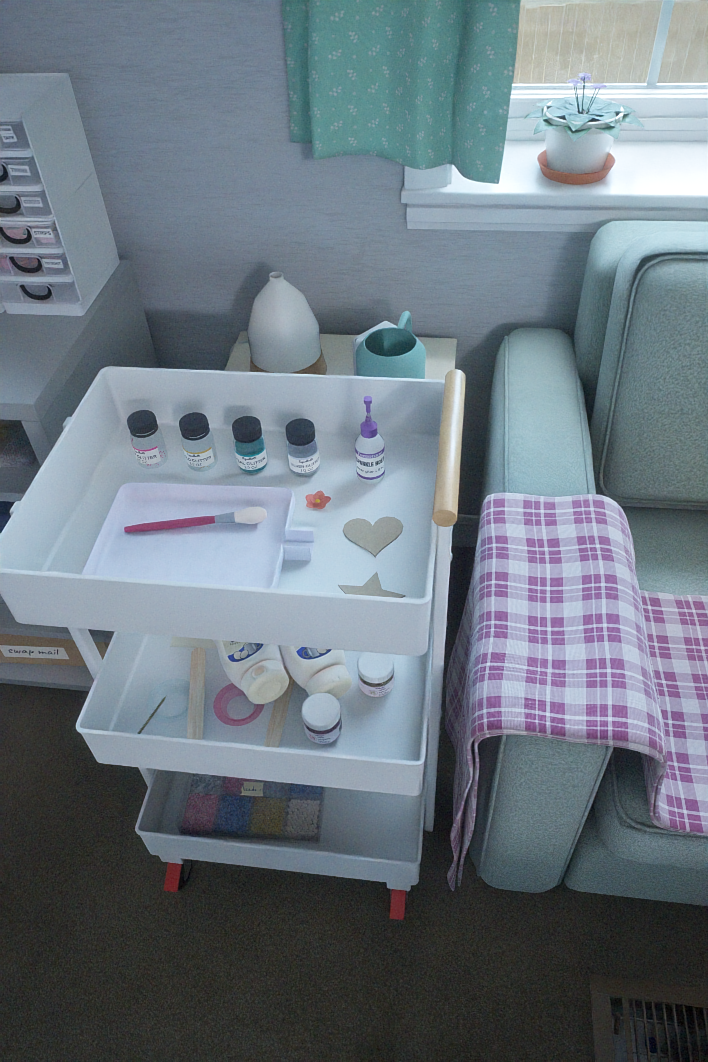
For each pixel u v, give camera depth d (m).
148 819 1.195
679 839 0.906
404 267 1.329
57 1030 1.156
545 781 0.860
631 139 1.307
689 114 1.278
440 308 1.375
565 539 0.954
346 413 0.955
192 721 1.023
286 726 1.024
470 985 1.173
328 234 1.305
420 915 1.244
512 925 1.228
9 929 1.256
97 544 0.836
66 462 0.874
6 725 1.514
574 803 0.892
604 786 0.958
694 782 0.917
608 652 0.833
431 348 1.360
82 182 1.126
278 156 1.224
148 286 1.419
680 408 1.096
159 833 1.148
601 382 1.151
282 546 0.818
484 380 1.471
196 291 1.414
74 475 0.895
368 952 1.210
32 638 1.486
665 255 1.015
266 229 1.312
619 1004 1.177
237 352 1.378
